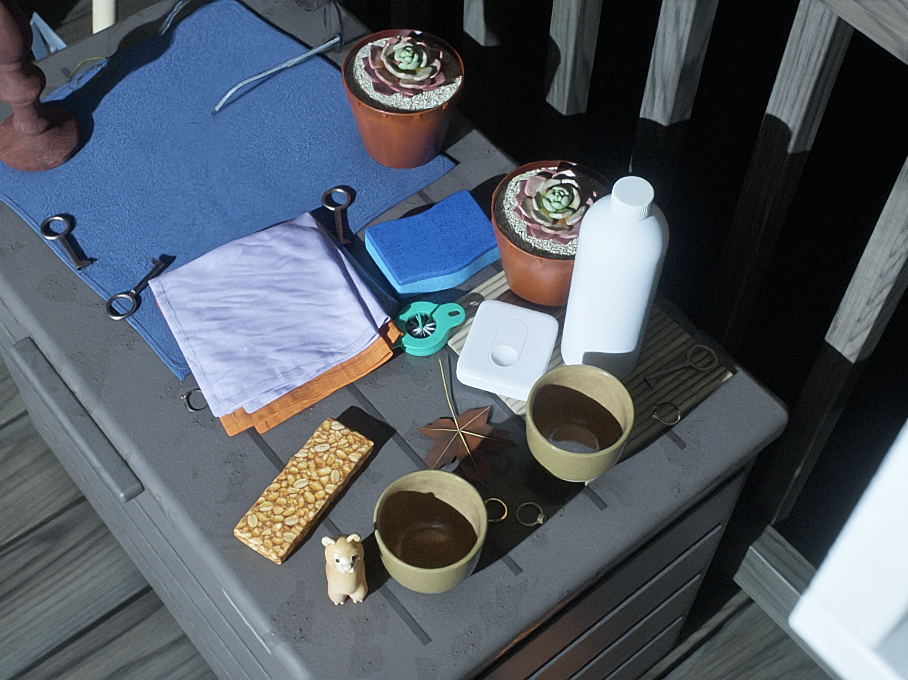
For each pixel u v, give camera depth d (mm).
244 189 1150
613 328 970
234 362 1032
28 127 1141
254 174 1161
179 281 1072
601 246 907
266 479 988
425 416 1023
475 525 929
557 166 1064
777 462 1311
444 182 1162
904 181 967
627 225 900
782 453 1295
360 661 908
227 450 1001
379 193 1151
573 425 1006
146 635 1479
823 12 944
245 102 1211
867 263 1047
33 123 1141
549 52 1252
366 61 1120
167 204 1138
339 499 979
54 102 1204
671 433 1019
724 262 1203
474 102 1419
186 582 1183
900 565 302
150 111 1201
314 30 1270
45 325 1063
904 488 285
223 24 1270
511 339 1042
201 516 969
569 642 1108
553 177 1038
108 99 1209
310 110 1207
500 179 1166
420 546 950
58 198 1139
